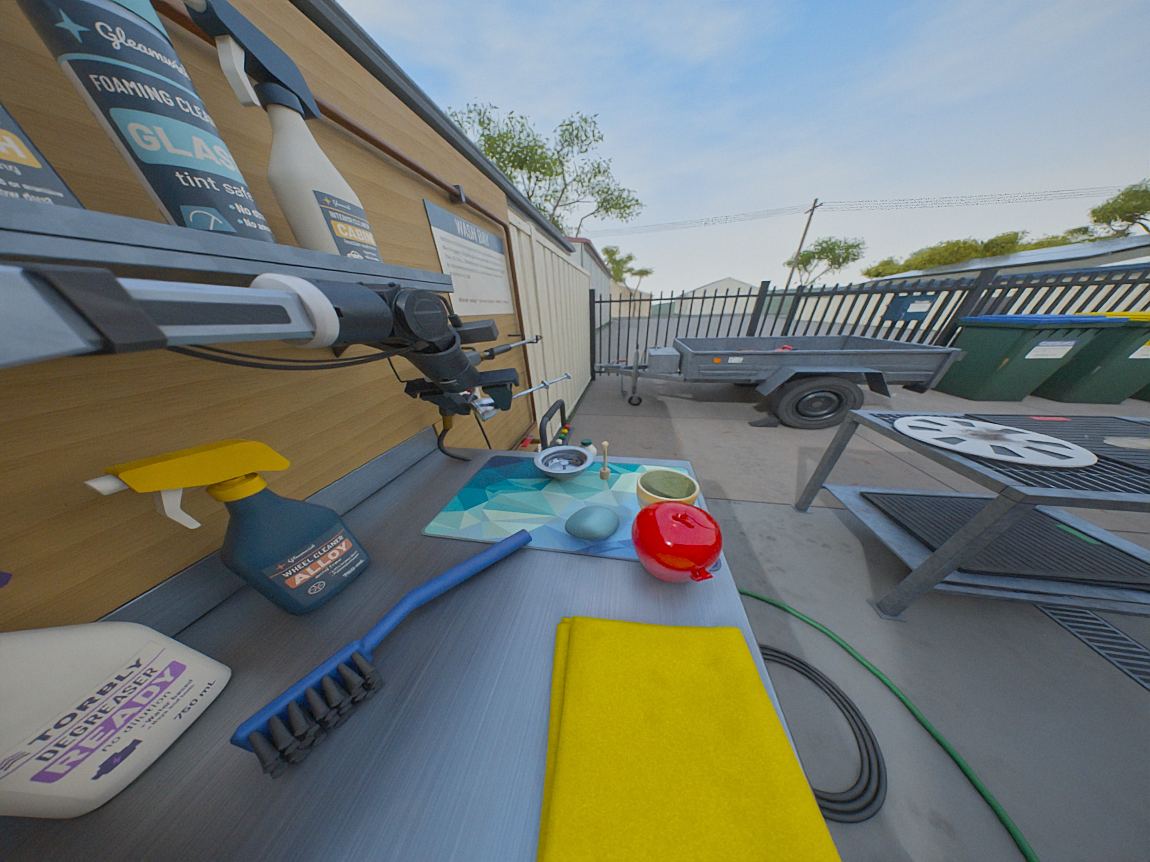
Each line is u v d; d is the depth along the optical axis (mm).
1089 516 1384
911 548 1013
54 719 179
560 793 191
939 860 553
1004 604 1005
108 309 111
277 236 373
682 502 358
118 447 266
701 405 3105
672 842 175
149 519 286
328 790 205
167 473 225
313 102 322
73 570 248
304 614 328
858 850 565
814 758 681
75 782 188
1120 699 761
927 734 712
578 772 200
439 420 728
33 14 176
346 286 205
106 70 190
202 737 233
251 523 275
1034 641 895
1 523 218
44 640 183
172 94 208
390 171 535
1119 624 932
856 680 818
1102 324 2390
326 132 423
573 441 2364
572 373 2935
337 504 477
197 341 139
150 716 217
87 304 106
